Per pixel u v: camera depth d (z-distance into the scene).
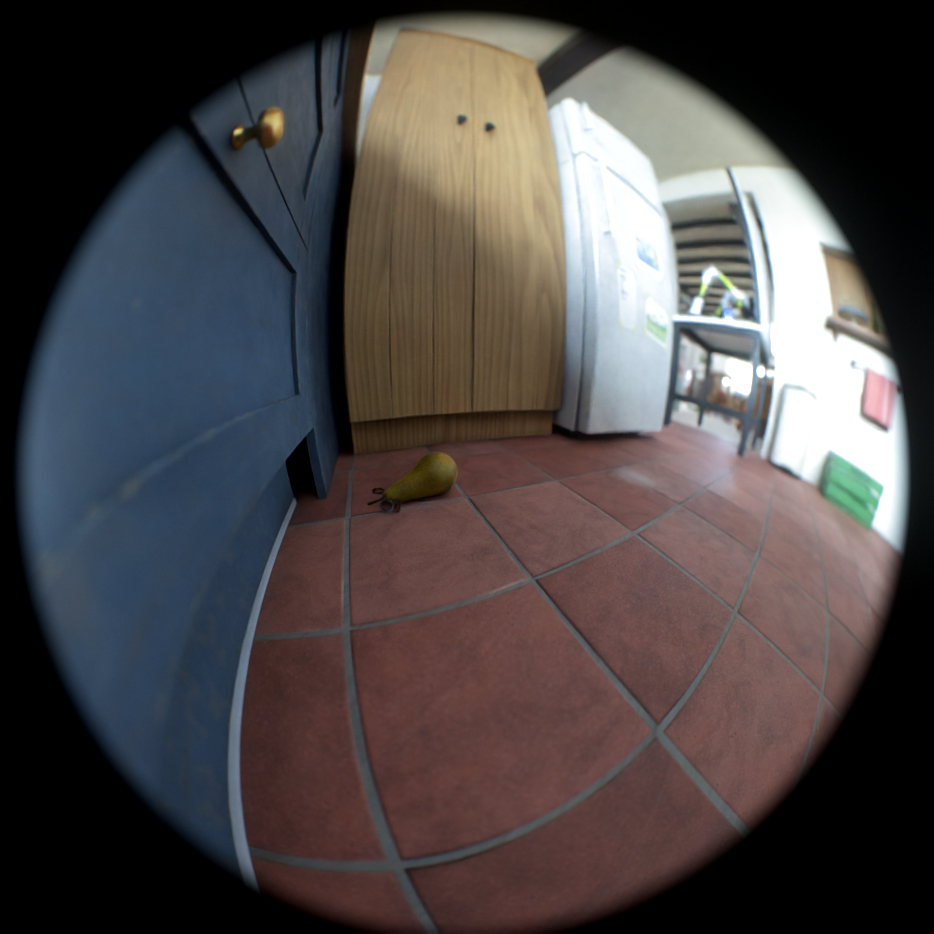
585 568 0.278
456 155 0.344
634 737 0.096
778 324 0.507
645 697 0.124
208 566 0.080
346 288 0.446
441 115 0.244
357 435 0.630
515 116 0.273
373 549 0.312
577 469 0.568
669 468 0.594
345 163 0.305
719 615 0.167
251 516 0.230
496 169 0.392
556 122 0.284
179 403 0.071
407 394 0.601
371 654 0.180
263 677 0.133
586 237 0.493
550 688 0.152
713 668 0.118
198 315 0.073
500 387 0.682
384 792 0.077
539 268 0.573
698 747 0.062
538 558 0.299
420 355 0.574
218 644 0.111
